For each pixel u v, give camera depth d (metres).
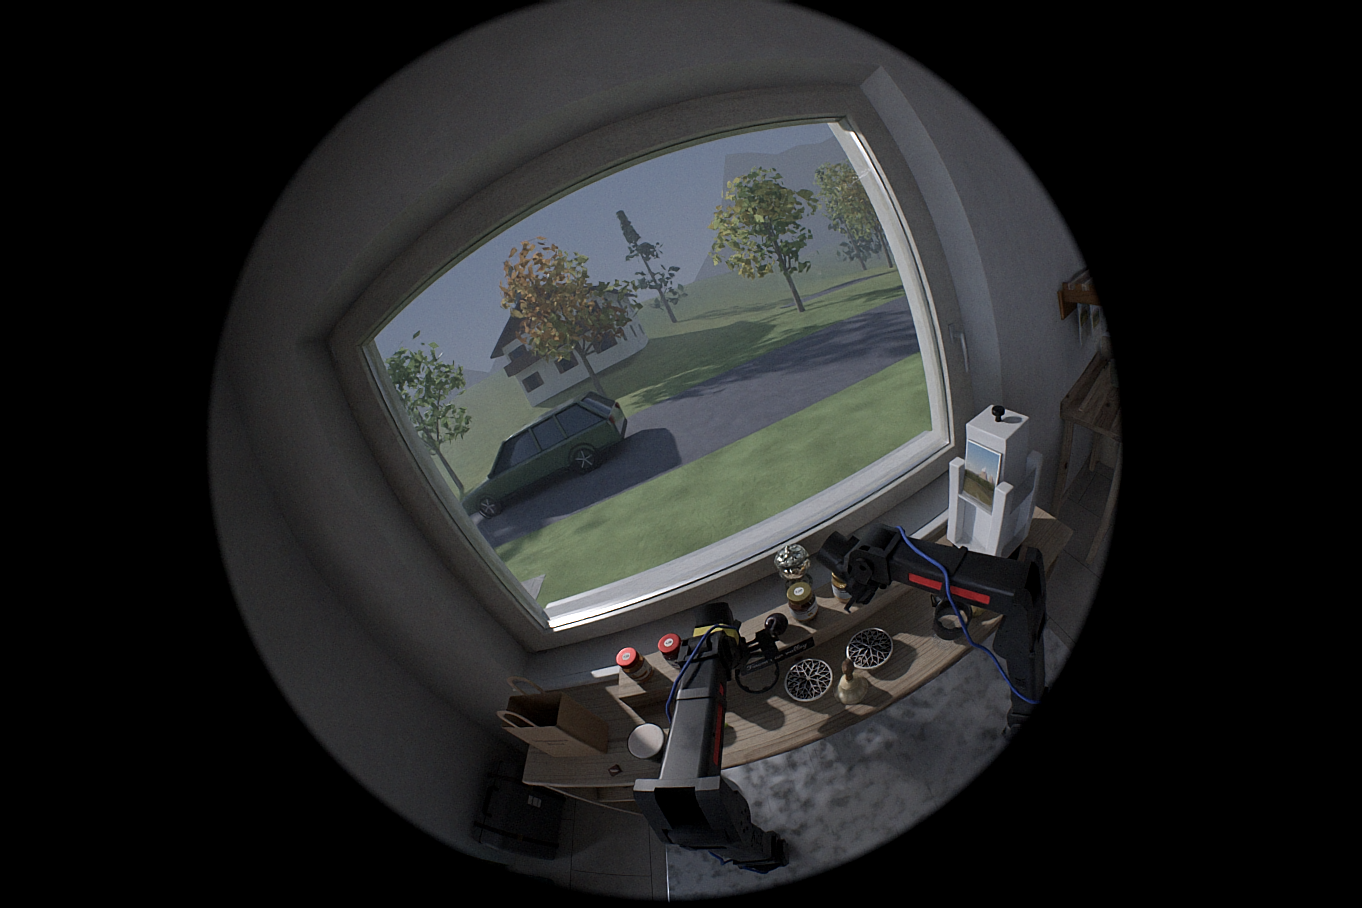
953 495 0.596
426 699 0.906
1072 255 0.464
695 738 0.241
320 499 0.642
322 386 0.602
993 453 0.446
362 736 0.497
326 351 0.632
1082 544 0.630
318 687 0.465
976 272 0.567
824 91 0.485
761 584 0.927
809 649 0.667
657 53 0.363
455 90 0.343
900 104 0.402
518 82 0.366
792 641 0.653
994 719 0.221
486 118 0.394
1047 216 0.428
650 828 0.703
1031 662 0.152
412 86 0.301
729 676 0.368
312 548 0.700
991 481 0.462
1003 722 0.201
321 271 0.447
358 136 0.324
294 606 0.554
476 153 0.427
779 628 0.667
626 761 0.550
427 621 0.794
